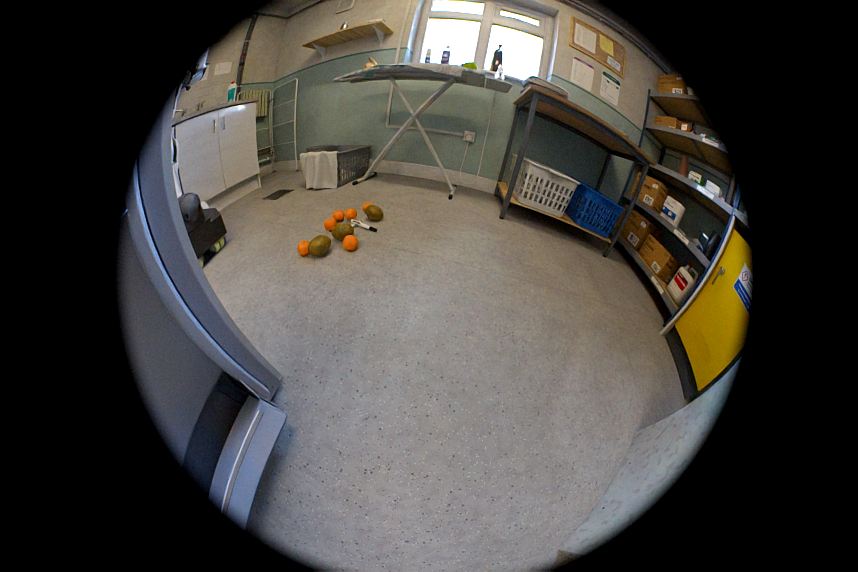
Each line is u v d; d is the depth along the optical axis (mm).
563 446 269
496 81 738
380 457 251
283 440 214
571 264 896
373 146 1503
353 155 1236
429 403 357
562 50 557
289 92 1078
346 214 838
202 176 563
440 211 1083
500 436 306
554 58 649
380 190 1243
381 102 1217
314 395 316
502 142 1296
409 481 220
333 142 1501
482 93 1057
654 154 763
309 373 349
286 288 513
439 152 1462
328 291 540
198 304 112
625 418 282
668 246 826
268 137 1390
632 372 409
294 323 434
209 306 131
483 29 678
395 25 653
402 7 487
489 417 341
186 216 304
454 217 1048
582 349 494
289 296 494
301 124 1362
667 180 701
